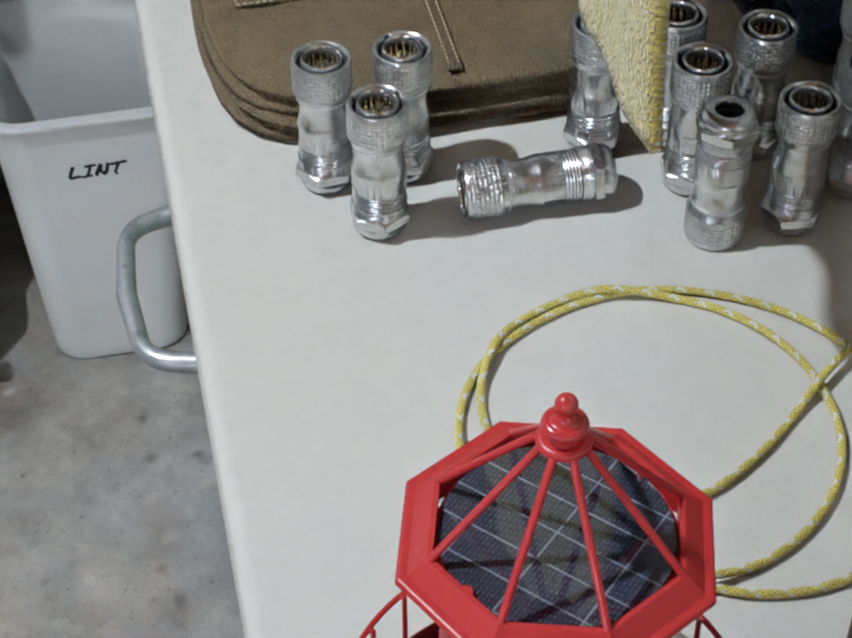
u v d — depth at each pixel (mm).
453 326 897
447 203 961
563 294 912
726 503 818
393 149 900
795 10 1016
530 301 909
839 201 961
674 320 899
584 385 869
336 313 903
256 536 805
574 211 956
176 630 1878
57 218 1980
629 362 879
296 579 789
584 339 890
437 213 955
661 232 944
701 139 895
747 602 779
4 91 2079
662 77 678
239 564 798
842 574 790
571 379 871
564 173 938
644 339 890
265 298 911
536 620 600
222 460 839
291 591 784
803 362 874
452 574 613
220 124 1008
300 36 1011
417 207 959
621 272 923
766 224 949
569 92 970
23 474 2026
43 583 1921
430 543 618
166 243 2041
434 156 988
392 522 811
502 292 913
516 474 596
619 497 597
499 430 661
